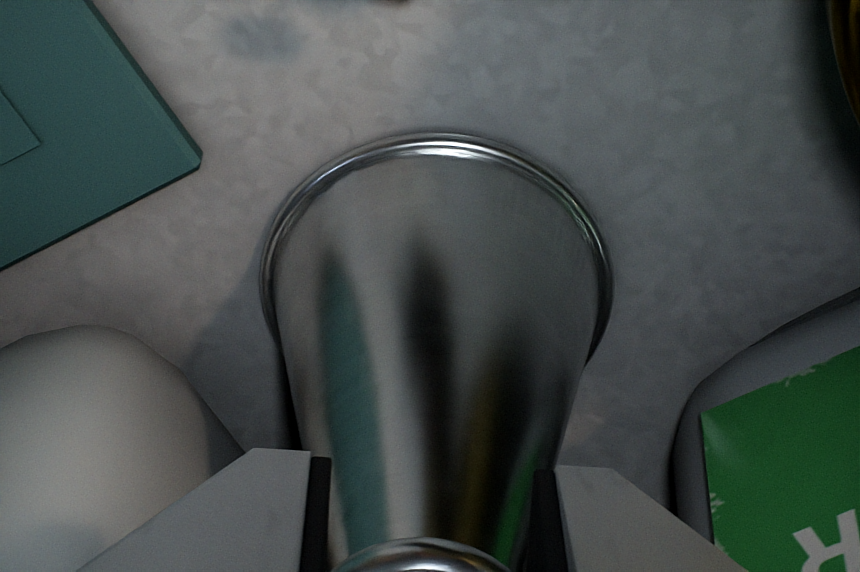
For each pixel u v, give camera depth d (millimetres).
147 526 207
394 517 257
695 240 308
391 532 256
